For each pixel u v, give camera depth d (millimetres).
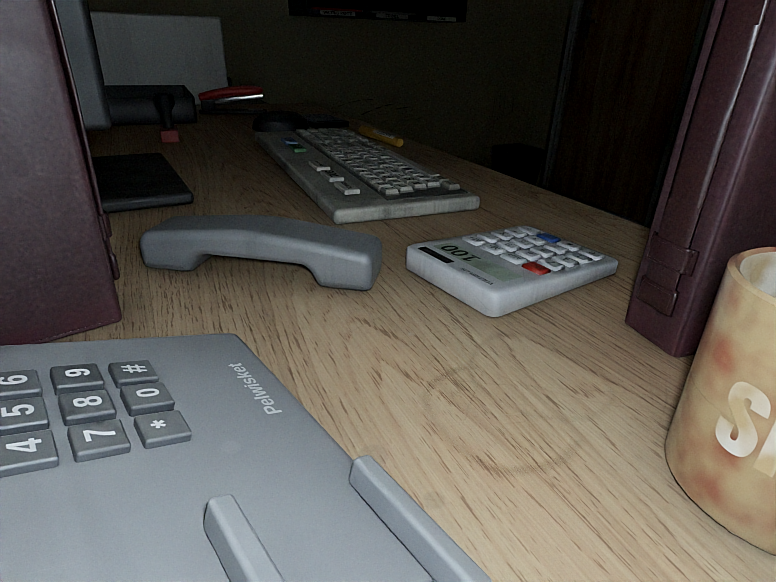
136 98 936
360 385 263
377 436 230
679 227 275
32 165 253
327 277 353
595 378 275
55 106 250
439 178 571
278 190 587
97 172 580
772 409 164
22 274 267
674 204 276
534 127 3392
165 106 802
